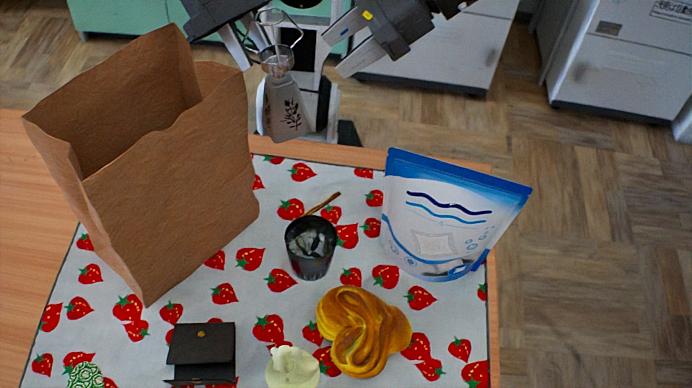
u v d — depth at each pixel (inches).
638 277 76.00
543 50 97.67
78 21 90.66
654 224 81.53
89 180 24.76
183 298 36.68
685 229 81.46
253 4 26.43
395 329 34.76
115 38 96.40
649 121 91.29
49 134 28.77
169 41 31.88
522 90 95.73
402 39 25.30
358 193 42.54
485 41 82.30
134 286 36.09
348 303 35.25
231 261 38.53
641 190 85.14
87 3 87.39
